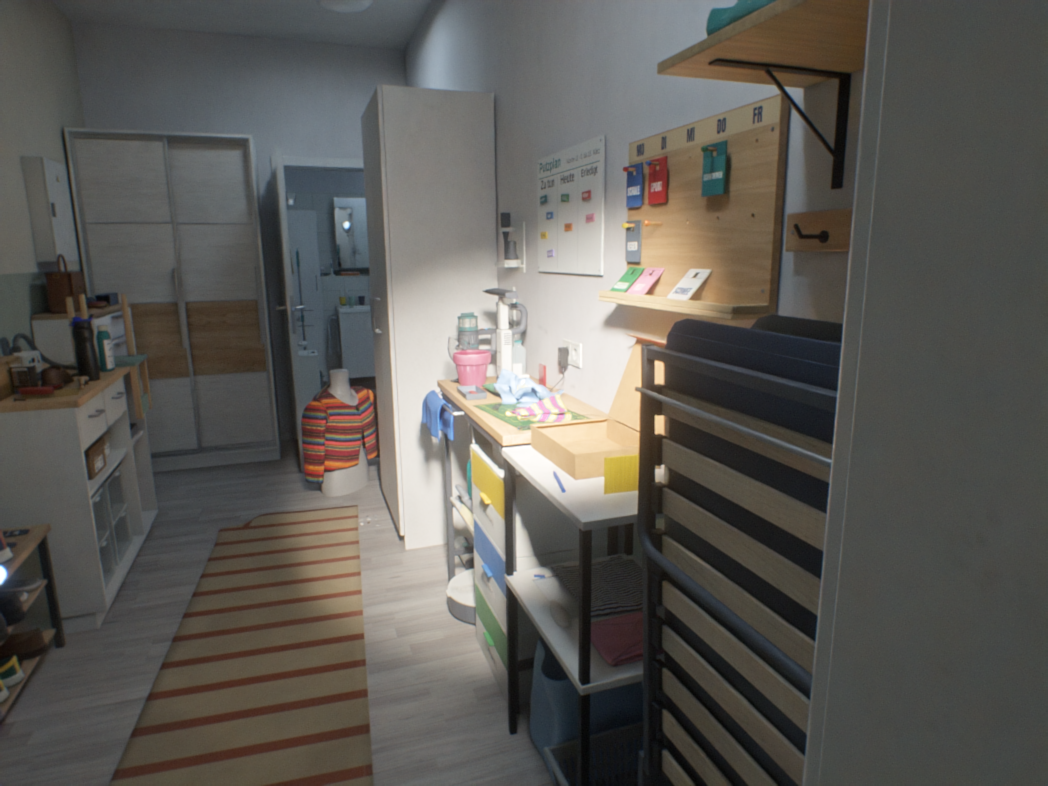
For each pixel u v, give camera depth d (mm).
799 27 870
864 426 269
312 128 4738
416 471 3112
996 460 218
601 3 1906
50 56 3726
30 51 3424
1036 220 200
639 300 1610
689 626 1177
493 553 2086
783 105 1225
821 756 307
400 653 2341
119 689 2151
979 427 223
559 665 1992
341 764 1825
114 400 2827
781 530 929
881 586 267
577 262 2172
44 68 3614
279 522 3492
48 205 3271
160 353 4201
